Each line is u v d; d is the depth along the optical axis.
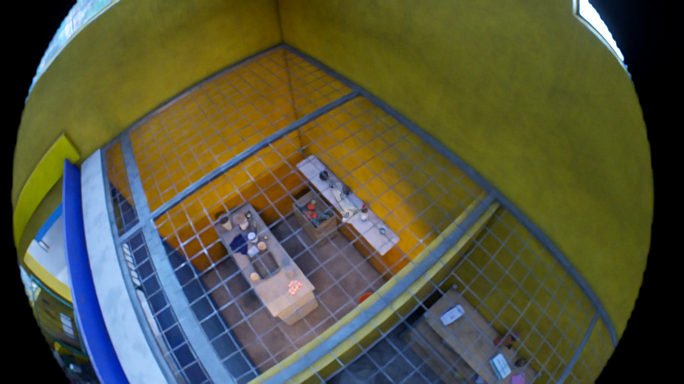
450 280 2.381
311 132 3.097
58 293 2.064
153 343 1.051
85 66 1.306
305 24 1.970
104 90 1.571
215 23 1.876
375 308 1.138
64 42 1.021
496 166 1.342
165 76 1.902
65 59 1.092
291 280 3.030
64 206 1.271
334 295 3.762
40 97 1.037
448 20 1.063
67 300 2.235
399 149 1.997
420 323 2.595
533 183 1.176
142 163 2.246
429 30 1.189
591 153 0.800
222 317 3.505
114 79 1.585
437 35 1.172
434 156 1.729
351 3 1.467
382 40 1.487
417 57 1.367
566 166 0.955
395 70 1.564
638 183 0.570
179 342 1.648
